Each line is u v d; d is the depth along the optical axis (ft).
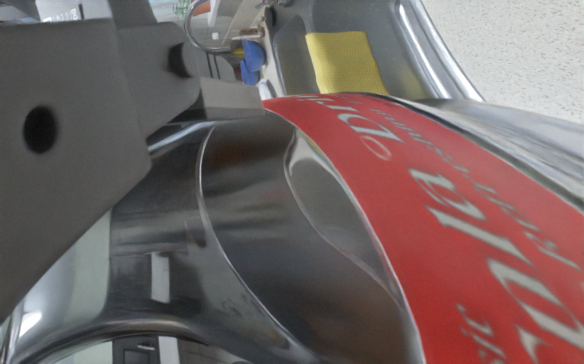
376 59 2.853
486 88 1.603
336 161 0.247
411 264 0.227
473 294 0.234
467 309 0.231
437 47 1.719
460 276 0.235
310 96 0.340
